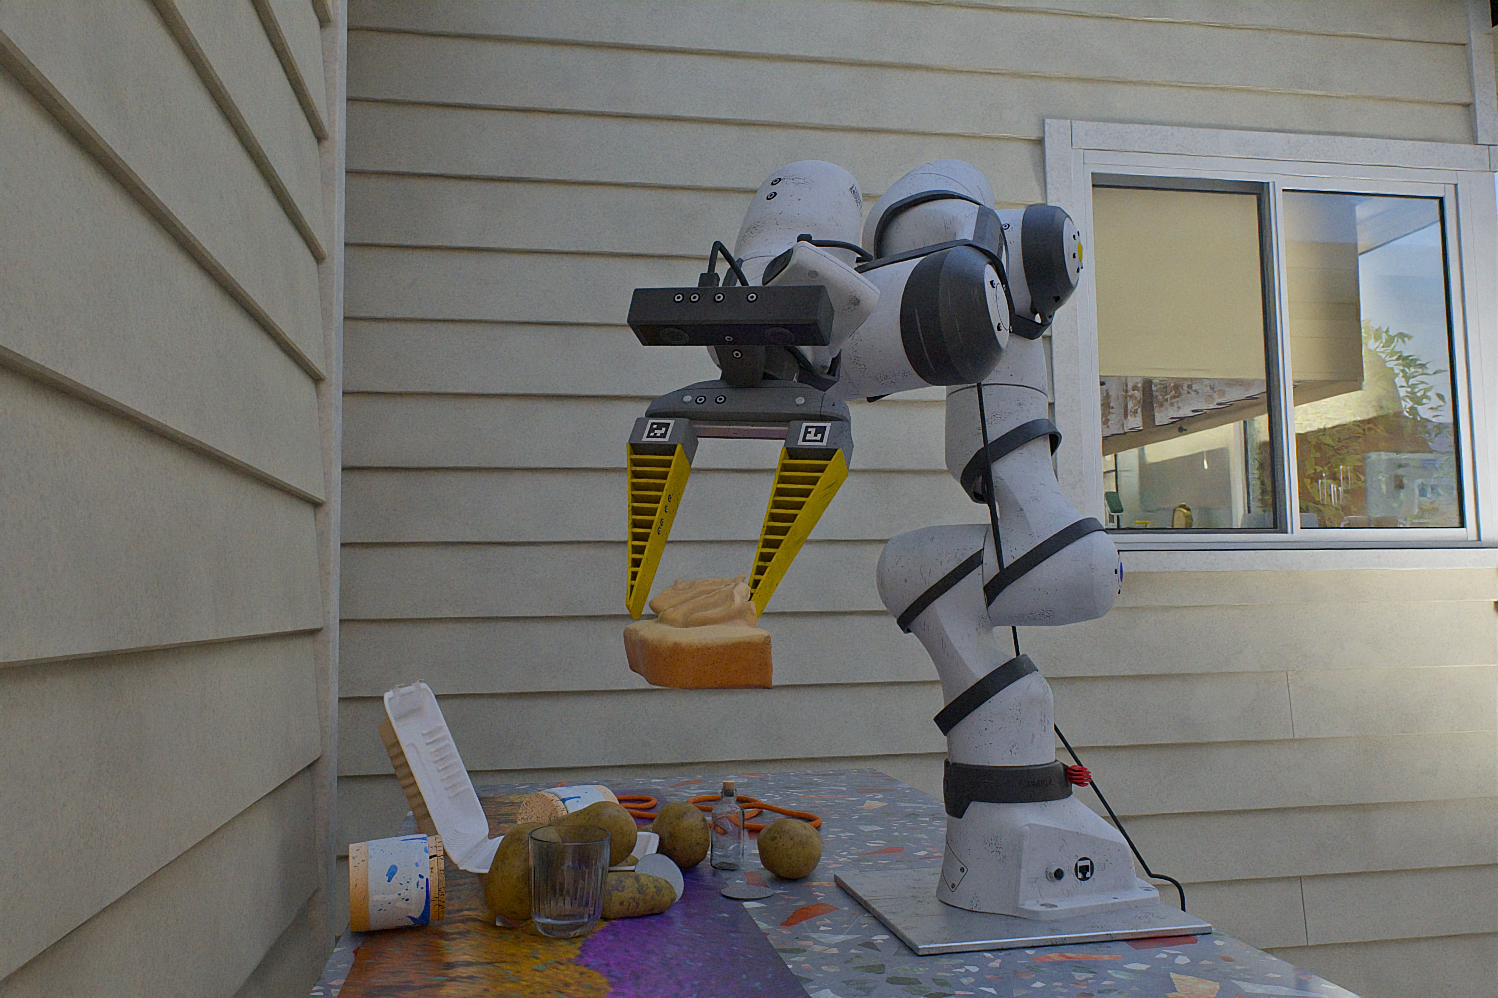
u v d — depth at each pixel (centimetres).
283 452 119.3
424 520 233.9
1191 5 273.9
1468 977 265.8
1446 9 286.8
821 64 257.6
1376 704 267.6
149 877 81.4
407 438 234.7
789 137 254.7
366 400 234.7
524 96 244.3
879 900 121.4
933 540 123.8
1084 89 268.2
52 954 65.0
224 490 100.1
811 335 70.7
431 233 238.6
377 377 234.2
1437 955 265.4
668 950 107.7
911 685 249.4
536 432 239.5
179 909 87.1
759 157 252.7
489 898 116.6
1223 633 262.6
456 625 234.0
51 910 62.0
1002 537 120.4
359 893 112.3
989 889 116.3
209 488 95.4
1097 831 119.1
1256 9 276.9
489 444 237.4
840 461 72.0
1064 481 257.6
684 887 131.4
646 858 125.6
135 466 77.8
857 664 246.8
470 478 236.9
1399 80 282.2
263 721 112.0
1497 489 277.5
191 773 88.2
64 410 66.6
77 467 67.7
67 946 67.1
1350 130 279.0
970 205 101.1
